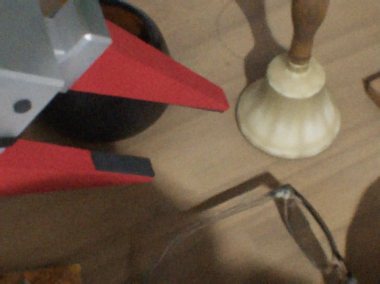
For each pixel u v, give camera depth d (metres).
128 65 0.396
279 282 0.792
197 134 0.865
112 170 0.462
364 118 0.882
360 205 0.834
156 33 0.842
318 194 0.838
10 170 0.429
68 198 0.825
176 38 0.922
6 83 0.352
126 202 0.825
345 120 0.880
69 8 0.377
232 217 0.822
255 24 0.936
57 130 0.840
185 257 0.800
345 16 0.946
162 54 0.419
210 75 0.901
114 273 0.790
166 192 0.832
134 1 0.944
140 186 0.834
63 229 0.809
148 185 0.835
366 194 0.840
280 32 0.932
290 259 0.803
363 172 0.852
